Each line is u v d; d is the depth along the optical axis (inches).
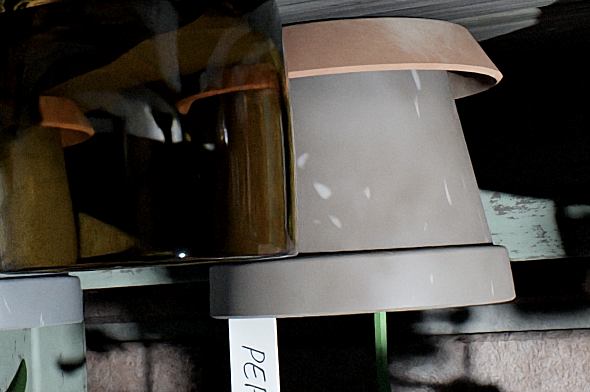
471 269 17.47
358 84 18.18
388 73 18.31
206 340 28.45
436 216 17.71
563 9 18.63
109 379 29.09
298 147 18.10
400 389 26.10
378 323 19.32
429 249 17.29
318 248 17.50
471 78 20.30
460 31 18.74
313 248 17.53
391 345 26.34
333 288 17.10
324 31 17.93
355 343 26.75
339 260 17.17
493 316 25.71
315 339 27.32
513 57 22.71
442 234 17.64
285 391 27.21
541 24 19.70
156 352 28.67
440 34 18.23
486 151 23.36
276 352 18.46
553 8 18.58
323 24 18.02
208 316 28.45
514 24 19.56
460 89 20.78
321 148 17.95
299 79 18.43
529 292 25.25
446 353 25.80
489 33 20.18
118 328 29.51
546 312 25.26
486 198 23.22
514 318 25.52
